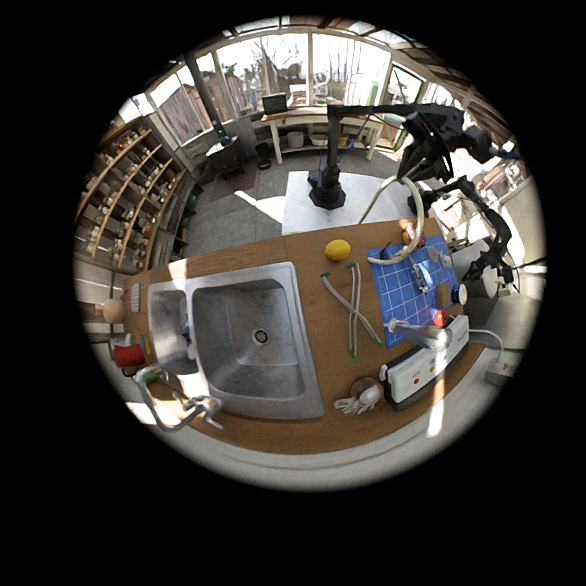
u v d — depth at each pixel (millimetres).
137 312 225
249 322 438
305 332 265
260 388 237
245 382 257
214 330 340
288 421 162
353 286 289
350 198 624
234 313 448
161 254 835
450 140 66
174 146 924
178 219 1130
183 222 1341
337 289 302
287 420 164
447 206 1344
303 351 250
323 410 179
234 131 1320
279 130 1619
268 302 468
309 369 232
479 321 178
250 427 121
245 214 1460
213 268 320
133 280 285
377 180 689
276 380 283
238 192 1609
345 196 617
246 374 304
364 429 102
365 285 303
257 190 1605
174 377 163
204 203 1589
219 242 1338
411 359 184
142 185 578
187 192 1262
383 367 195
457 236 834
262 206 1492
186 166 1387
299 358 243
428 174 130
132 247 539
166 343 263
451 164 95
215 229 1403
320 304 291
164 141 669
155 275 305
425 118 66
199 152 1413
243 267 321
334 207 591
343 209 598
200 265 323
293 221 575
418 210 144
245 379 273
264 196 1551
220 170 1505
